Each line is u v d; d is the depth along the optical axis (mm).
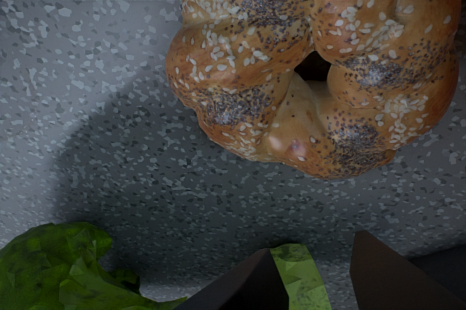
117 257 268
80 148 199
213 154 191
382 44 113
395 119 129
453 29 112
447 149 172
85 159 204
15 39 160
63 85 173
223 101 132
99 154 200
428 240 216
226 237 237
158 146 191
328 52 120
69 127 190
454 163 177
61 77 170
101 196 224
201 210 222
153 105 175
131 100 174
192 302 53
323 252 236
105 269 282
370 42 112
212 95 133
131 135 189
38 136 197
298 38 118
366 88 123
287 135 141
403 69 115
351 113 133
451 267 210
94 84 170
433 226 208
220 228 231
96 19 149
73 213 239
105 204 229
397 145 136
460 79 149
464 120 161
